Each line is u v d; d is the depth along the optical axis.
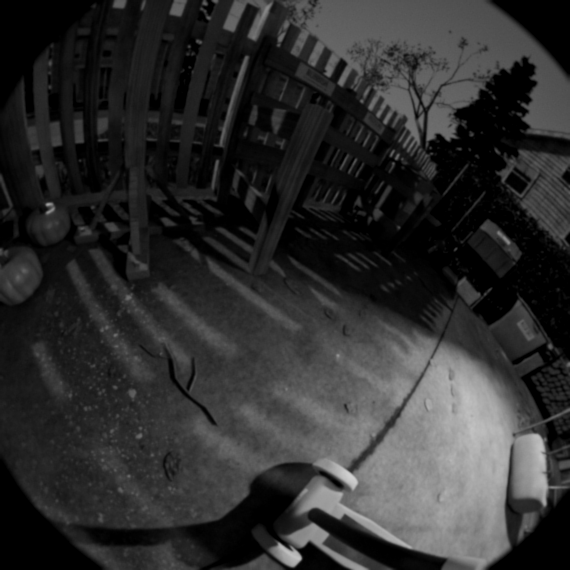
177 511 0.180
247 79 0.565
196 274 0.634
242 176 0.750
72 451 0.147
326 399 0.506
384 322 0.870
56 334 0.272
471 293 1.729
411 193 1.180
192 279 0.613
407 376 0.681
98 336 0.345
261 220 0.656
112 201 0.688
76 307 0.348
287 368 0.535
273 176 1.181
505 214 1.598
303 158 0.441
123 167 0.424
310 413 0.460
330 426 0.449
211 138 0.784
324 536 0.188
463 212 2.162
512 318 1.403
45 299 0.293
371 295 0.980
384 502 0.302
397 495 0.320
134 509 0.141
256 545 0.174
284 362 0.546
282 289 0.756
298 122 0.394
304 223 1.270
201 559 0.114
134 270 0.486
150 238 0.649
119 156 0.573
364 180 1.474
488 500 0.272
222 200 1.012
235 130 0.728
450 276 1.948
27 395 0.139
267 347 0.559
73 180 0.481
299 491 0.298
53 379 0.210
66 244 0.430
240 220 0.989
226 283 0.664
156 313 0.476
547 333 1.221
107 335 0.362
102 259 0.486
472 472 0.390
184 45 0.349
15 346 0.168
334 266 1.032
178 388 0.376
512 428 0.640
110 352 0.341
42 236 0.328
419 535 0.209
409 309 1.061
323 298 0.814
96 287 0.419
